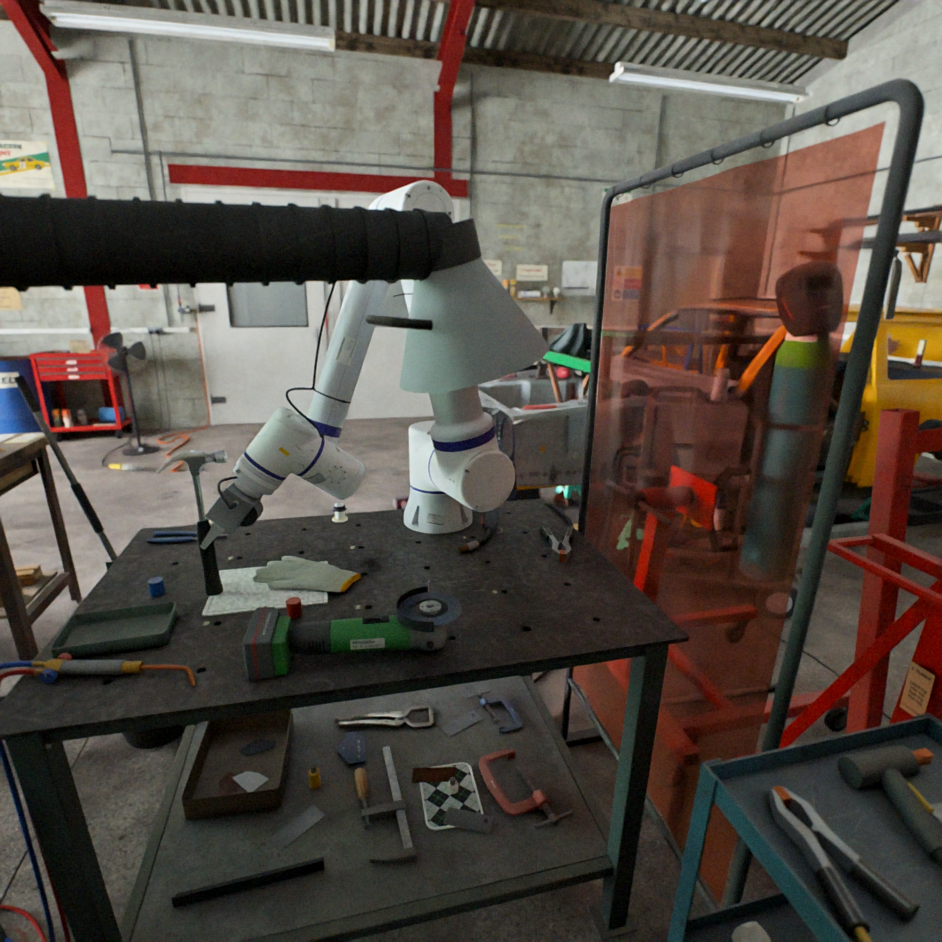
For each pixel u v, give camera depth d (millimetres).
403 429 6429
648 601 1199
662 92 6562
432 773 1521
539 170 6507
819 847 662
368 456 5334
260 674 933
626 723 1176
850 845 688
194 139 5608
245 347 6335
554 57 6167
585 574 1315
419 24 5627
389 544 1461
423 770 1530
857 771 759
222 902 1186
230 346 6294
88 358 5496
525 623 1114
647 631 1090
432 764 1558
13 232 598
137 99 5376
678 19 5584
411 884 1232
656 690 1117
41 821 880
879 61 5752
